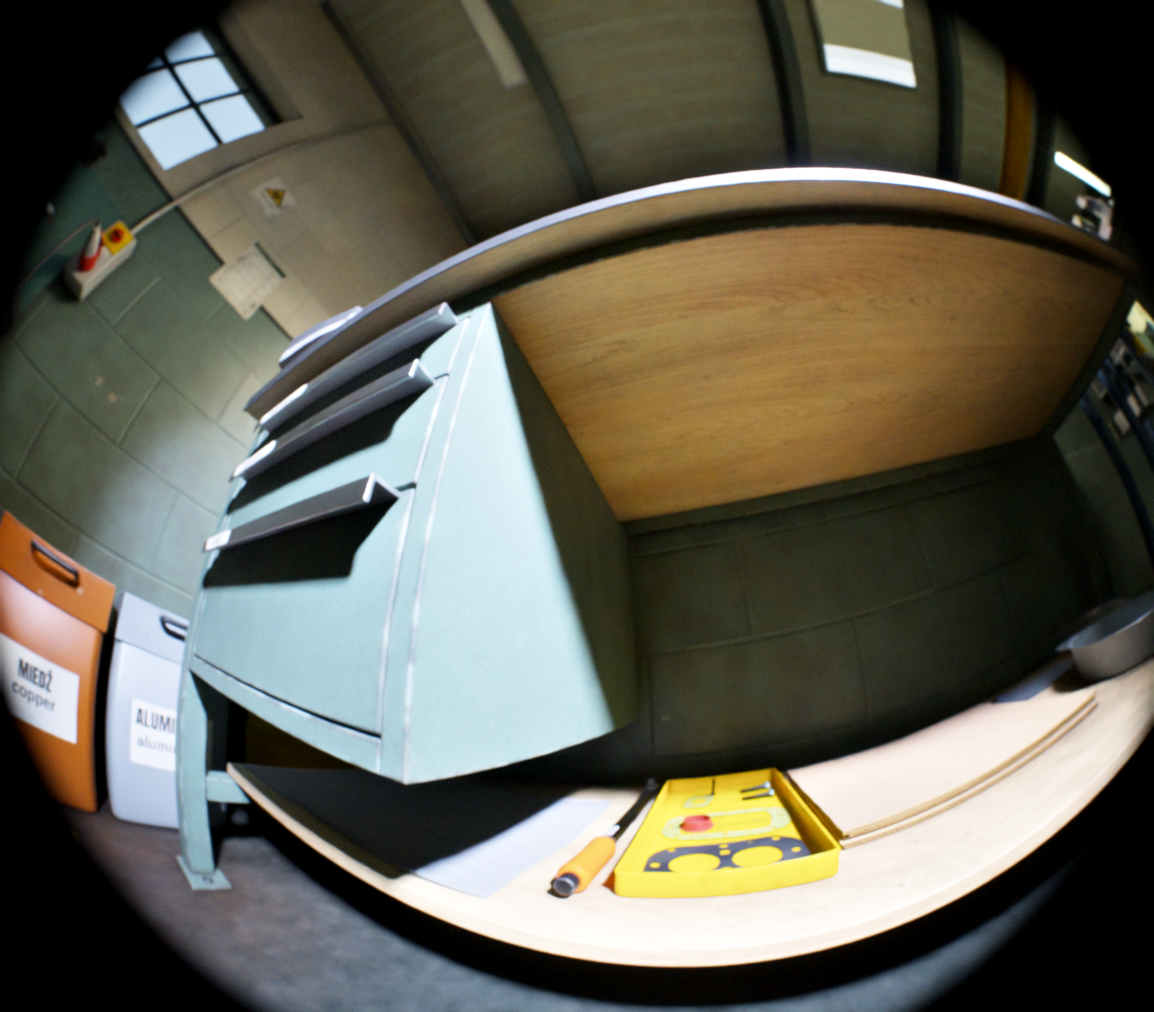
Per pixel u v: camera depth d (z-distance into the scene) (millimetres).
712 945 107
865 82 1010
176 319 544
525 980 162
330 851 197
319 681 189
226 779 255
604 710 476
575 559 484
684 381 528
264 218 795
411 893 167
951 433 590
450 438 258
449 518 241
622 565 775
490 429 321
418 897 165
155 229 358
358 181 1290
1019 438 567
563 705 351
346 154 1152
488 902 175
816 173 245
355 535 243
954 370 435
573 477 545
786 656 684
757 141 1858
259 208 754
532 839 330
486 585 269
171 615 341
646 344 470
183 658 283
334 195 1144
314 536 264
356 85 1030
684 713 700
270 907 141
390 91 1364
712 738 652
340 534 250
